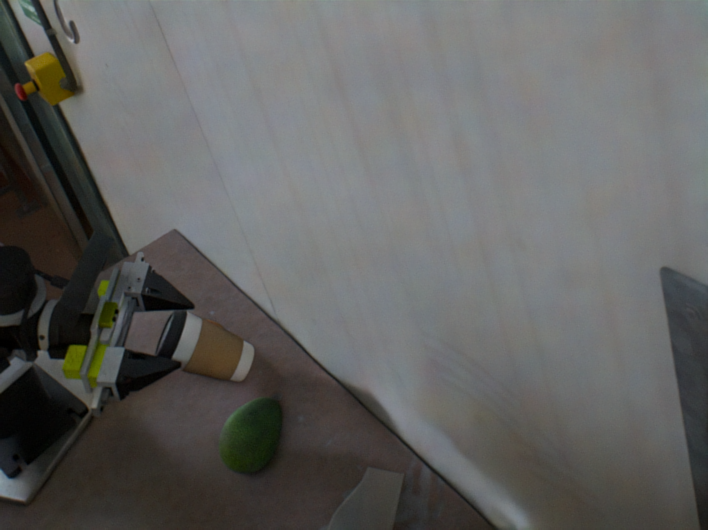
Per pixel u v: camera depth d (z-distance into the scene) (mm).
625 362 543
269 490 1003
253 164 1003
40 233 3569
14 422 1177
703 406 486
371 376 1005
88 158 2106
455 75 552
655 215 454
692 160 413
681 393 498
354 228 828
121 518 1025
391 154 685
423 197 673
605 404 588
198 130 1135
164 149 1358
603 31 422
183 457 1083
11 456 1139
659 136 424
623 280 504
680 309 463
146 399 1196
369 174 739
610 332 542
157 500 1034
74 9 1431
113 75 1417
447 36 539
